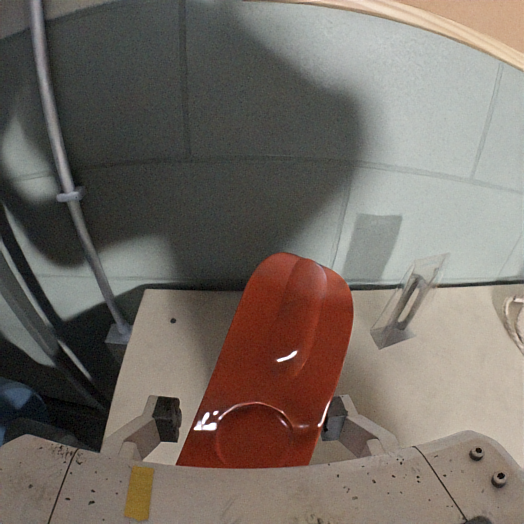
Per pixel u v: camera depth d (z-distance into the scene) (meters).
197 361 0.359
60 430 0.492
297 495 0.069
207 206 0.381
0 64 0.215
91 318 0.538
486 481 0.059
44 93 0.240
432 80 0.261
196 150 0.330
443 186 0.356
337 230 0.408
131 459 0.079
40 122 0.281
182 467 0.079
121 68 0.255
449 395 0.308
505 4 0.167
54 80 0.249
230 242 0.420
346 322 0.134
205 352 0.370
